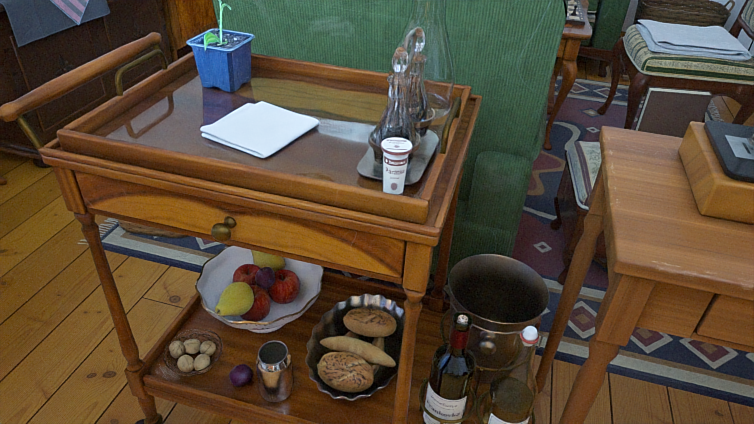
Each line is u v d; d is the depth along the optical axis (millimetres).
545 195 2109
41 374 1353
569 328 1552
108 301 948
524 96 1146
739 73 2094
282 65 1038
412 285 724
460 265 1112
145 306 1553
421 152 790
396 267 717
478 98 983
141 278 1644
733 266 684
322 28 1167
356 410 1056
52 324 1484
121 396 1313
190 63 1027
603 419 1325
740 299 694
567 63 2169
